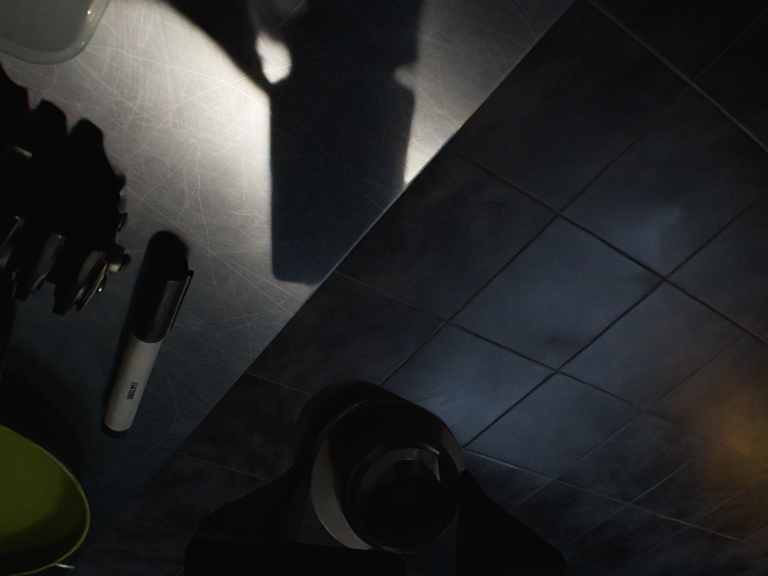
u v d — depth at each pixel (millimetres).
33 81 310
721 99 1397
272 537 230
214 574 216
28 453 467
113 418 437
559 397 1956
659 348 1874
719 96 1392
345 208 376
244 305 412
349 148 353
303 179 362
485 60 331
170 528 2163
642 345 1858
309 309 1639
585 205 1536
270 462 1995
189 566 216
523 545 231
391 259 1572
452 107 345
